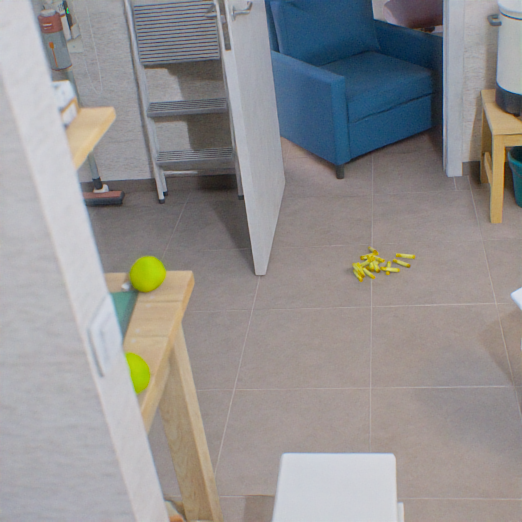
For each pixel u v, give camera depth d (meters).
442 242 3.277
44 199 0.924
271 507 2.191
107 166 3.967
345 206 3.638
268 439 2.417
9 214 0.932
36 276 0.977
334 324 2.878
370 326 2.844
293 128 4.027
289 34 3.971
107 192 3.875
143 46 3.537
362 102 3.750
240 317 2.980
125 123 3.829
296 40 3.987
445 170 3.823
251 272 3.243
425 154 4.017
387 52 4.256
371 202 3.643
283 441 2.402
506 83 3.166
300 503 1.728
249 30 3.034
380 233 3.396
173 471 2.347
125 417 1.169
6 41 0.845
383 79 3.896
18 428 1.126
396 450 2.320
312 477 1.787
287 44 3.993
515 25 3.014
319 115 3.765
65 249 0.977
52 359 1.048
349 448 2.347
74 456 1.145
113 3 3.521
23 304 1.003
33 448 1.145
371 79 3.917
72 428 1.114
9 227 0.942
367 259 3.173
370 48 4.263
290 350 2.777
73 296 0.997
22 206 0.924
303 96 3.826
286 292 3.090
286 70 3.878
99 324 1.055
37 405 1.097
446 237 3.308
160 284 1.566
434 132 4.238
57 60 3.436
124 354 1.290
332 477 1.781
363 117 3.820
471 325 2.784
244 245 3.437
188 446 1.736
